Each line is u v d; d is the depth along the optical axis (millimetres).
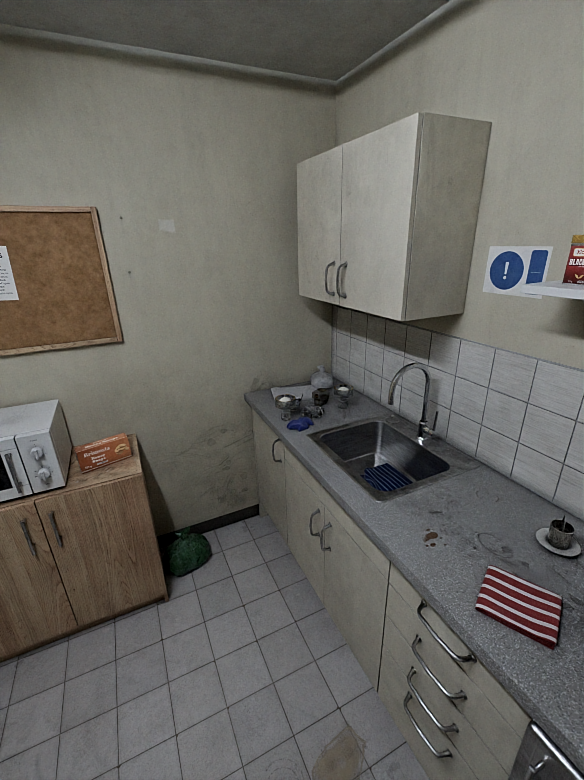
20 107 1370
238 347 2053
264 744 1367
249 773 1294
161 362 1899
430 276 1262
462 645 906
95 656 1674
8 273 1501
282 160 1829
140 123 1539
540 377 1168
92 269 1623
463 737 967
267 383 2209
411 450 1619
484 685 863
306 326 2195
